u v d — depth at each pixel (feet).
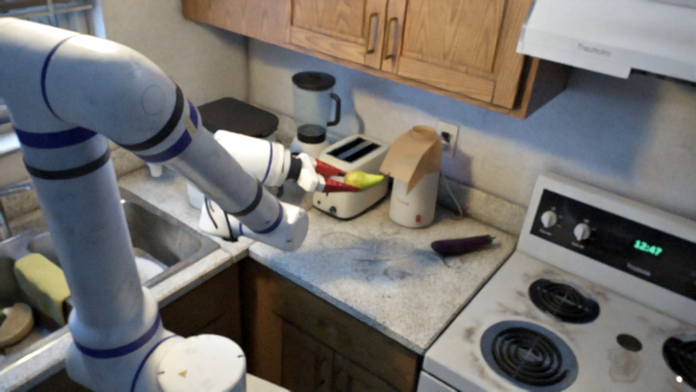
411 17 4.536
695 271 4.728
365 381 5.196
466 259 5.453
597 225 5.104
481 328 4.667
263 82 7.384
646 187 4.954
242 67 7.364
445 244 5.397
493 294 5.054
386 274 5.167
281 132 7.441
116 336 3.269
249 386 4.388
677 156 4.708
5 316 5.129
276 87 7.273
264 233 3.877
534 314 4.861
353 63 5.133
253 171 4.126
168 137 2.520
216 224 4.092
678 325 4.868
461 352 4.420
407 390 4.880
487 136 5.706
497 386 4.152
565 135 5.217
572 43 3.368
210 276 5.113
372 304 4.804
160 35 6.187
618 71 3.273
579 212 5.167
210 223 4.114
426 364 4.421
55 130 2.536
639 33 3.176
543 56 3.500
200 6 6.087
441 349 4.432
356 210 5.881
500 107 4.426
